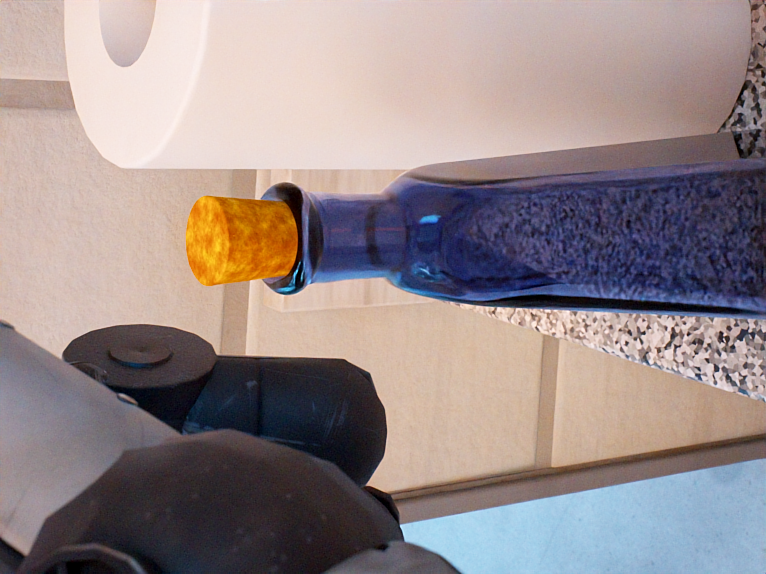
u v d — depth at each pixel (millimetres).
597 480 709
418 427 644
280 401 198
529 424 684
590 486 707
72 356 201
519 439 681
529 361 681
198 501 99
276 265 307
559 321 546
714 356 476
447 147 419
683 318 489
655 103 447
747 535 1528
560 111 426
